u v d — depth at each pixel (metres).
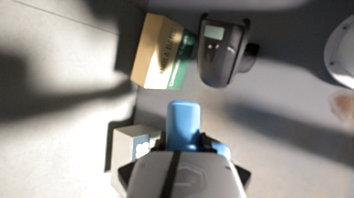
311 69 0.276
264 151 0.320
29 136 0.361
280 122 0.304
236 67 0.216
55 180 0.420
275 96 0.309
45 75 0.362
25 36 0.326
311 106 0.276
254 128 0.332
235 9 0.355
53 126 0.393
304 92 0.282
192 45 0.412
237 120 0.353
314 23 0.273
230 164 0.159
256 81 0.329
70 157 0.438
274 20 0.309
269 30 0.315
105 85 0.476
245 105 0.342
